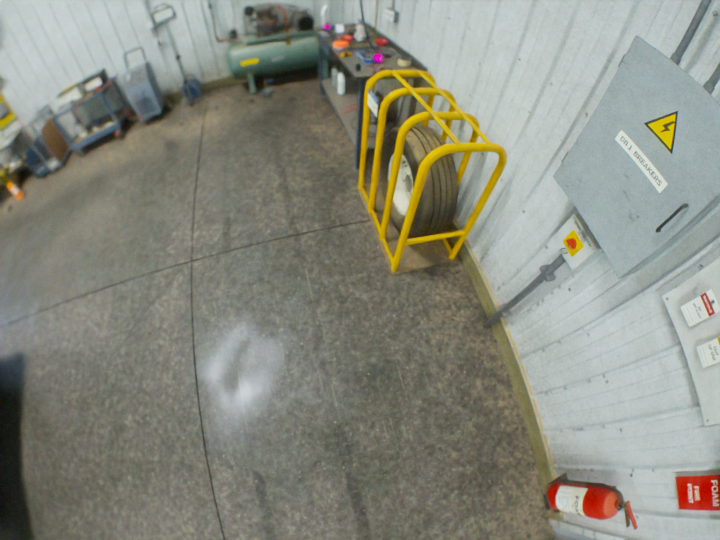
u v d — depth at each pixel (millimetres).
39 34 1393
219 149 2575
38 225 2342
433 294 1886
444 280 1929
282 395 1635
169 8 1698
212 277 1960
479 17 958
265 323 1817
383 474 1446
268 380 1671
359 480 1436
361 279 1936
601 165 633
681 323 517
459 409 1580
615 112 502
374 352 1735
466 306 1848
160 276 1975
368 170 2376
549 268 1104
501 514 1299
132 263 2034
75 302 1900
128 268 2016
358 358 1721
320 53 2443
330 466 1470
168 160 2562
